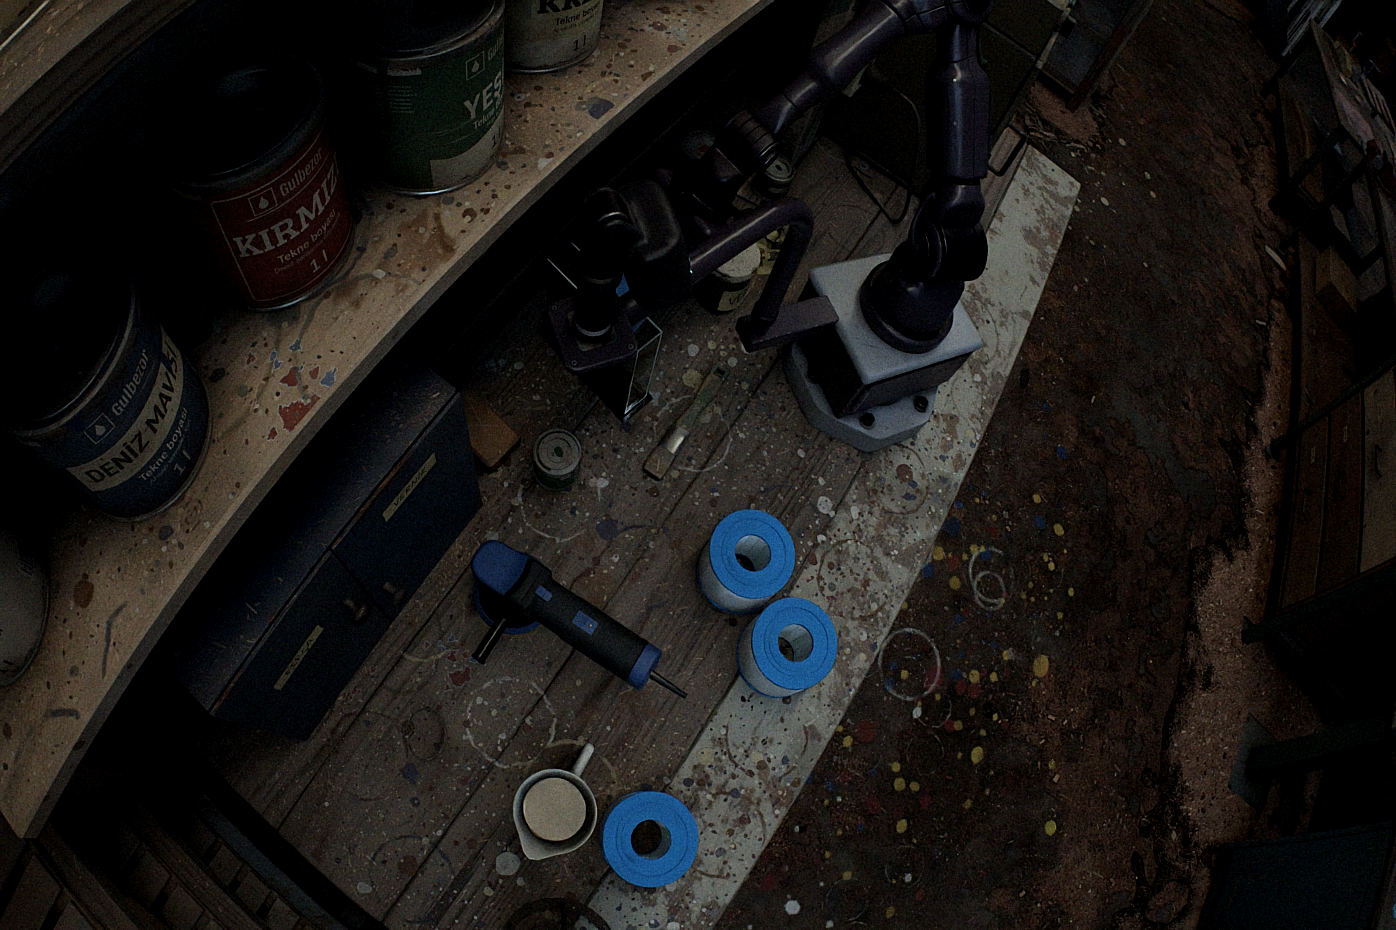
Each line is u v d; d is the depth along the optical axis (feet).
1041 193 4.662
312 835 2.609
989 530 6.847
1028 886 5.631
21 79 0.474
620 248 1.603
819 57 2.190
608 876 2.769
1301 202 9.794
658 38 2.001
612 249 1.599
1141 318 8.366
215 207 1.174
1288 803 6.256
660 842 2.837
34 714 1.078
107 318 1.009
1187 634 6.815
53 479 1.261
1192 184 9.937
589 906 2.710
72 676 1.131
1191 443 7.785
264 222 1.261
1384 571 4.865
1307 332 8.354
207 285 1.492
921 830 5.720
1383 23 20.474
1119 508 7.224
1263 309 9.179
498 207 1.682
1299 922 4.181
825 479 3.563
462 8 1.382
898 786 5.837
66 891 1.395
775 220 2.216
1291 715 6.634
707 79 4.431
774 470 3.537
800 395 3.637
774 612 3.000
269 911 2.746
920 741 6.008
